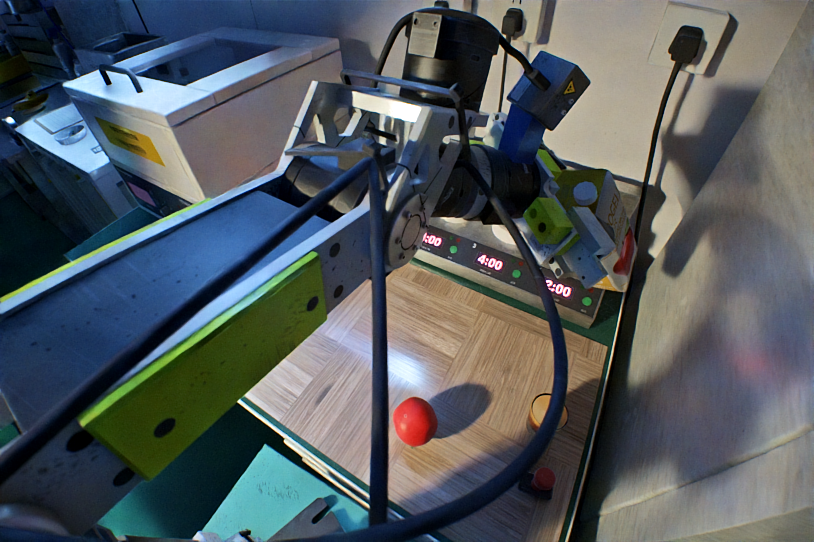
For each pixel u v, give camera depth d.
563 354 0.125
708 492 0.263
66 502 0.080
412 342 0.603
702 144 0.579
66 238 1.952
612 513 0.418
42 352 0.091
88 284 0.113
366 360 0.581
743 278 0.341
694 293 0.450
